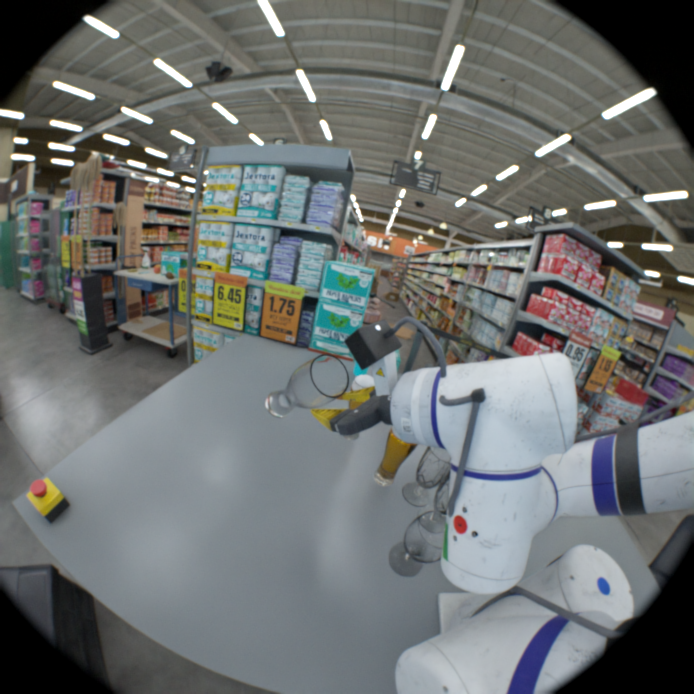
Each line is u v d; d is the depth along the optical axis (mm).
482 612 168
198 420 689
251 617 256
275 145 1323
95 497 343
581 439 206
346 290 1422
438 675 90
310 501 527
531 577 201
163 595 239
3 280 2640
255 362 1117
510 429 172
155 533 341
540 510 158
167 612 214
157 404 694
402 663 131
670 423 95
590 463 164
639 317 1856
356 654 217
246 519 444
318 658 207
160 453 530
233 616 249
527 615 124
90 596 391
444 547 196
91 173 1278
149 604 213
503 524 153
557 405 144
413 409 249
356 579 359
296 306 1643
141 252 2634
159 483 451
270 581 329
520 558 140
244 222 1571
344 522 487
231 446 632
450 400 208
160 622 193
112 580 217
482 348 1654
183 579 281
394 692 149
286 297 1633
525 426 162
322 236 1908
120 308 2243
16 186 2443
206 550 351
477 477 181
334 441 747
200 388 839
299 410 860
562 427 139
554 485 177
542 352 1474
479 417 194
